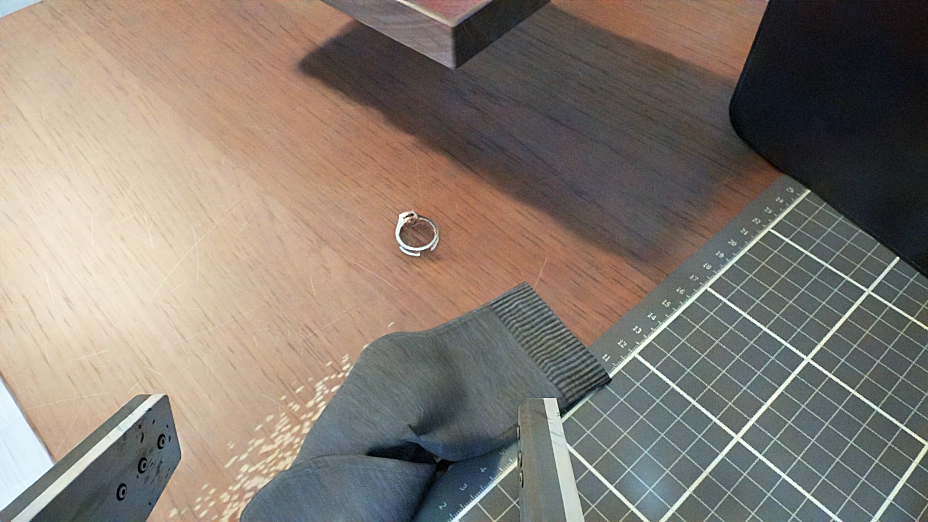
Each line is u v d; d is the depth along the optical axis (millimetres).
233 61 397
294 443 249
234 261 303
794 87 297
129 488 141
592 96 368
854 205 298
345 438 229
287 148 349
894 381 254
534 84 376
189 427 254
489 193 325
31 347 278
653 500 229
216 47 407
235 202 326
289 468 227
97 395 263
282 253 305
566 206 318
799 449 239
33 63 402
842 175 296
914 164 264
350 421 233
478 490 233
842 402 249
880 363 259
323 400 259
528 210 317
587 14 417
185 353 274
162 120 366
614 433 245
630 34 403
